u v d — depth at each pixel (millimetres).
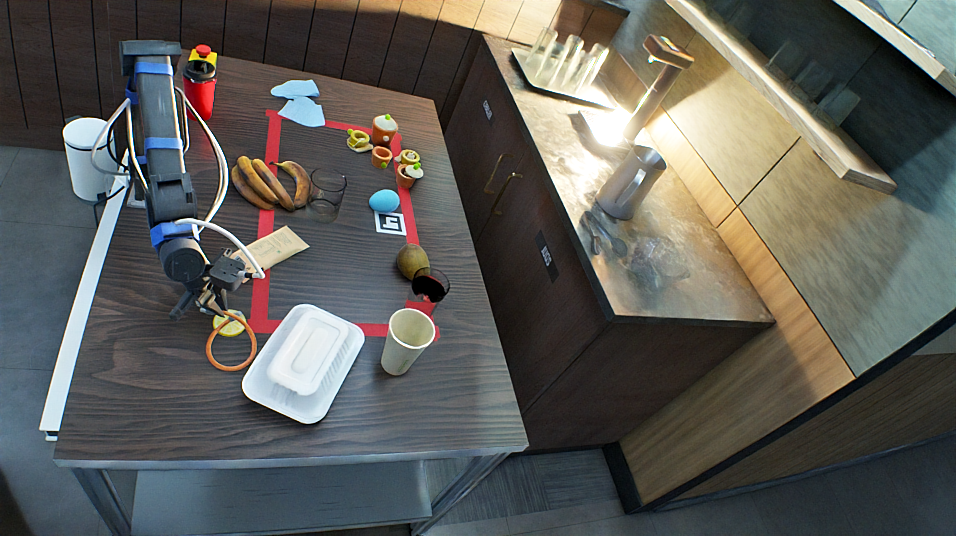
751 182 1484
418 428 971
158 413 810
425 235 1329
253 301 1015
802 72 1339
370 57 1970
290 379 858
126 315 893
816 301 1278
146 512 1112
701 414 1592
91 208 1832
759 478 1979
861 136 1186
